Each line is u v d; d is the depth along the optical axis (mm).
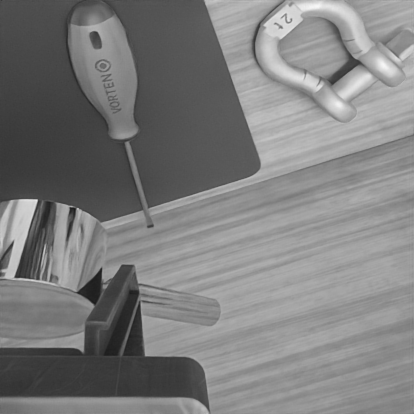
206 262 348
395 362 264
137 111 331
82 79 280
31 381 83
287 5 290
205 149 360
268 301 312
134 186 372
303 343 285
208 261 348
